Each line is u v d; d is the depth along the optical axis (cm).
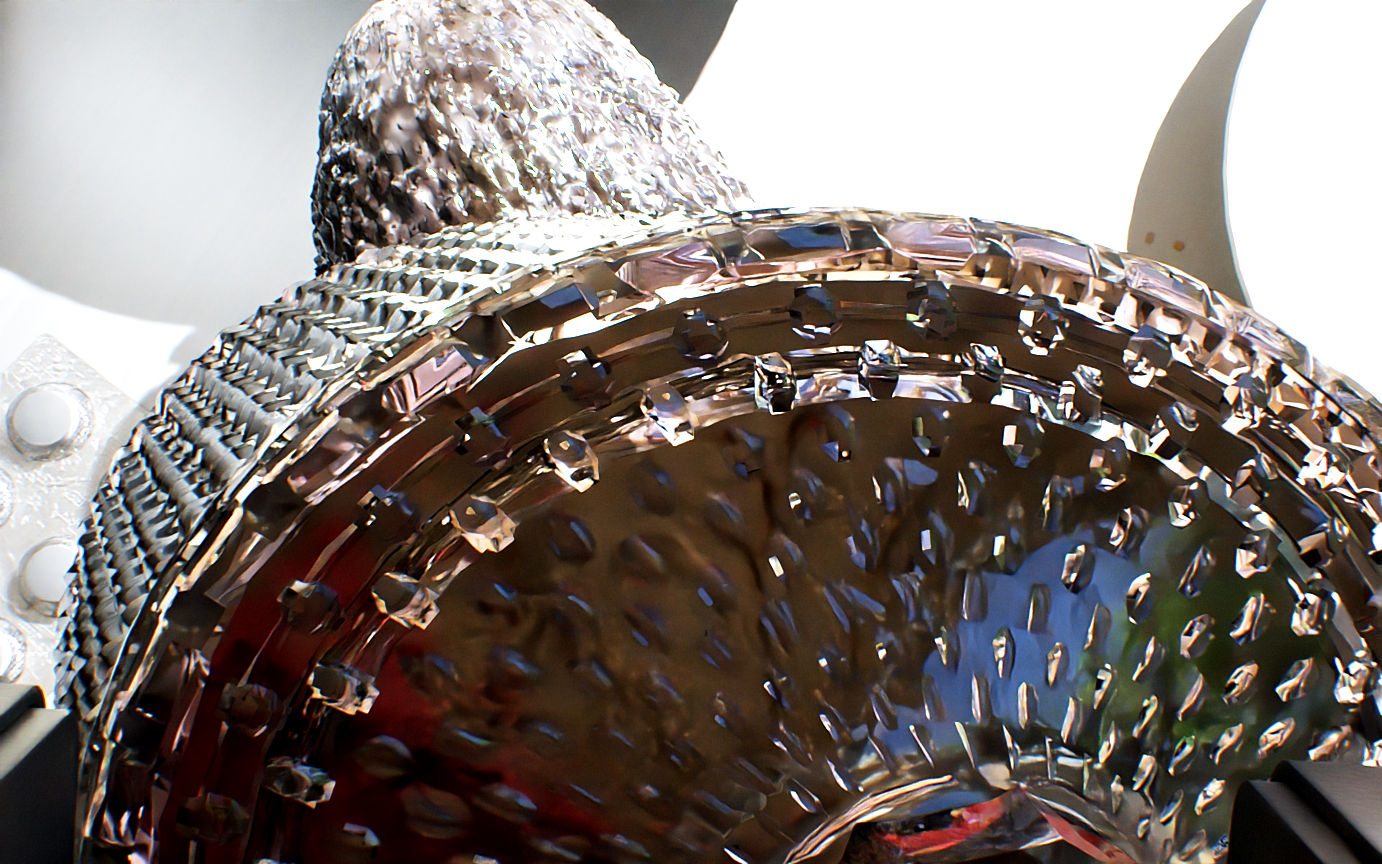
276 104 42.9
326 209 34.8
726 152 41.4
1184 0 41.0
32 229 42.9
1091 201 40.3
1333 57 38.9
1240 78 38.6
